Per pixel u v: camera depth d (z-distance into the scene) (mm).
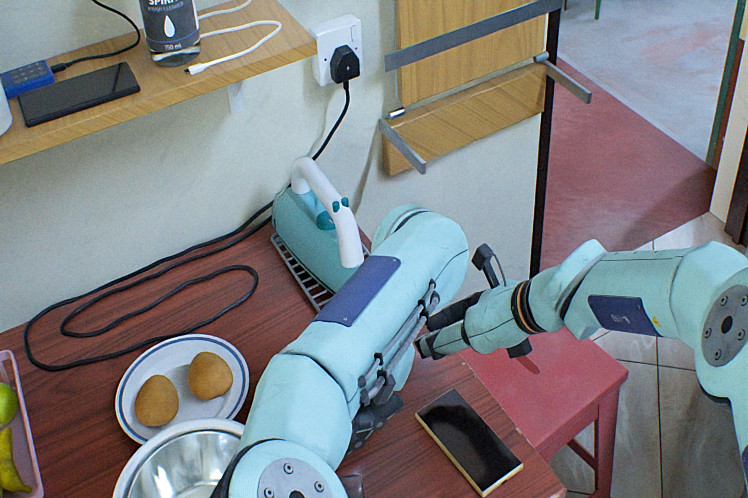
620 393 2237
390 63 1516
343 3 1464
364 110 1595
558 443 1636
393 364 749
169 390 1247
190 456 1092
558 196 2836
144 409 1225
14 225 1352
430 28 1526
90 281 1471
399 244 835
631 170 2916
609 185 2864
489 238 1948
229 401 1252
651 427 2155
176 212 1493
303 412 639
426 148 1677
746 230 2583
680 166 2917
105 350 1362
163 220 1487
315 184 1381
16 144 1094
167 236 1507
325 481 599
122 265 1488
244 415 1253
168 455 1074
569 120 3151
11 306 1417
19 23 1212
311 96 1521
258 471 579
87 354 1358
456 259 880
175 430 1077
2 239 1353
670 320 764
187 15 1177
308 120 1542
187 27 1184
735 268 696
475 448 1177
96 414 1270
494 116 1730
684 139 3027
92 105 1142
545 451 1611
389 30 1538
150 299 1440
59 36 1248
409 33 1508
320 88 1522
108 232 1443
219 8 1336
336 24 1451
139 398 1241
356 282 779
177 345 1336
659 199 2797
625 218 2738
